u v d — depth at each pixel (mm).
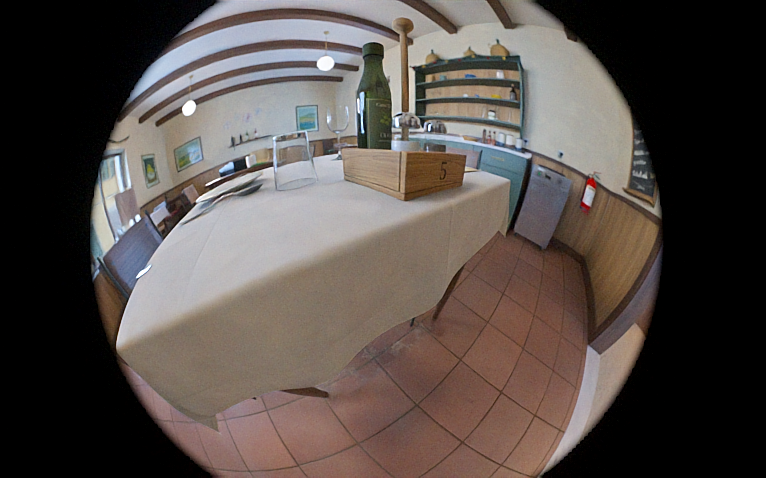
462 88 1438
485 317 759
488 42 657
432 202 161
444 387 486
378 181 180
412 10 573
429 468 158
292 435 273
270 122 3193
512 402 315
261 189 251
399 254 137
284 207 160
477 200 210
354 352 164
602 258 486
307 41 1171
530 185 1113
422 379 535
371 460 220
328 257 96
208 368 55
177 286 57
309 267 90
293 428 305
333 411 412
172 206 1922
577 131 522
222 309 60
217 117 2075
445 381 509
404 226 127
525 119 1038
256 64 1325
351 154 204
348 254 103
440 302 690
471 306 838
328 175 288
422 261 165
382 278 138
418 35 1198
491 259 1180
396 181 157
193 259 83
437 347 660
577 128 502
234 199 222
